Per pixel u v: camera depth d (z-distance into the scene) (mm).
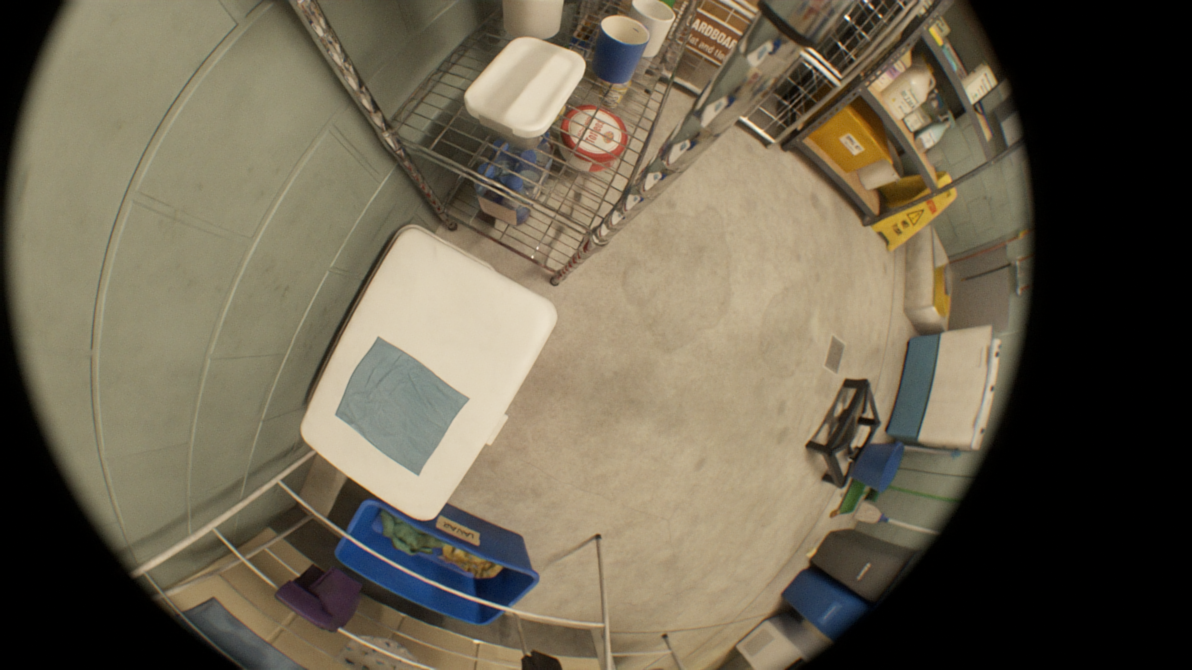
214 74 169
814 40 59
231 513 250
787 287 897
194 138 181
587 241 408
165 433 179
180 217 197
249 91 220
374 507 626
